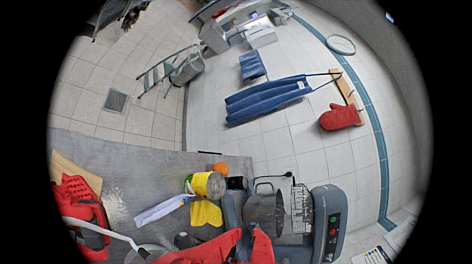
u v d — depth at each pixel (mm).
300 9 731
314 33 649
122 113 646
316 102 635
